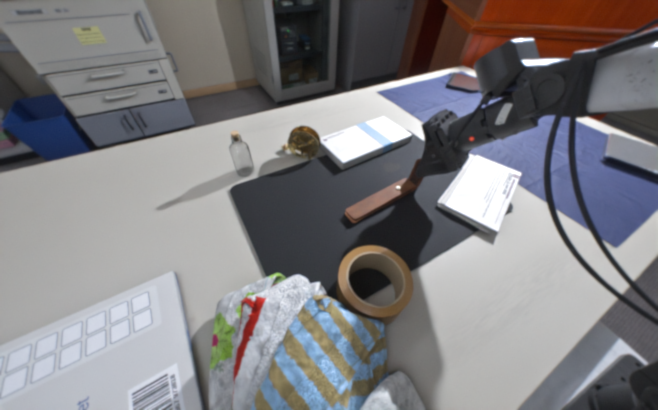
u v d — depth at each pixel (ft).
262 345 0.872
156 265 1.285
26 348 0.987
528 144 2.142
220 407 0.873
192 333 1.077
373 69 8.042
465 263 1.348
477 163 1.859
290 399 0.745
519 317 1.164
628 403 0.926
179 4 6.141
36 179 1.680
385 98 2.658
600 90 0.790
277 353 0.812
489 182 1.719
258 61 7.327
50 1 3.768
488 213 1.526
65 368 0.947
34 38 3.928
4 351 0.978
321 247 1.373
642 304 3.681
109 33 4.302
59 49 4.136
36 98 5.260
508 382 0.993
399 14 7.206
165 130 5.795
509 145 2.120
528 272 1.323
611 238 1.486
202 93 7.692
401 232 1.459
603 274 1.328
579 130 2.326
